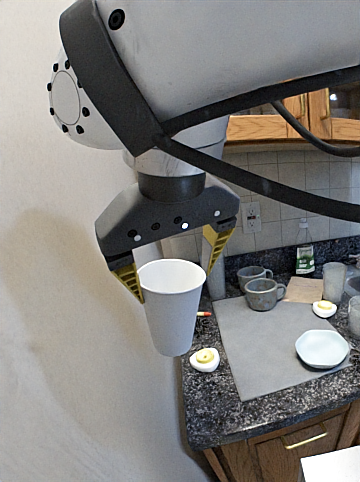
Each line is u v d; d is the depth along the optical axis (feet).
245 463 1.637
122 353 0.881
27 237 0.404
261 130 1.582
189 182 0.563
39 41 0.290
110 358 0.753
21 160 0.368
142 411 0.903
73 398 0.460
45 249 0.477
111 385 0.697
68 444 0.368
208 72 0.188
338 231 3.328
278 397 1.511
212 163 0.237
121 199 0.578
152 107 0.230
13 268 0.347
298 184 2.889
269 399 1.503
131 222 0.580
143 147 0.256
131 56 0.172
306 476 0.962
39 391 0.346
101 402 0.592
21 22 0.170
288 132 1.638
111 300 0.895
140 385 0.985
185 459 1.303
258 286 2.613
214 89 0.214
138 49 0.166
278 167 2.734
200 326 2.193
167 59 0.174
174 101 0.224
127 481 0.539
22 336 0.342
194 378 1.705
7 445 0.202
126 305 1.078
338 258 3.466
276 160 2.692
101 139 0.289
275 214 2.967
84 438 0.438
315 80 0.206
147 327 1.386
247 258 3.057
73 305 0.582
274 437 1.606
